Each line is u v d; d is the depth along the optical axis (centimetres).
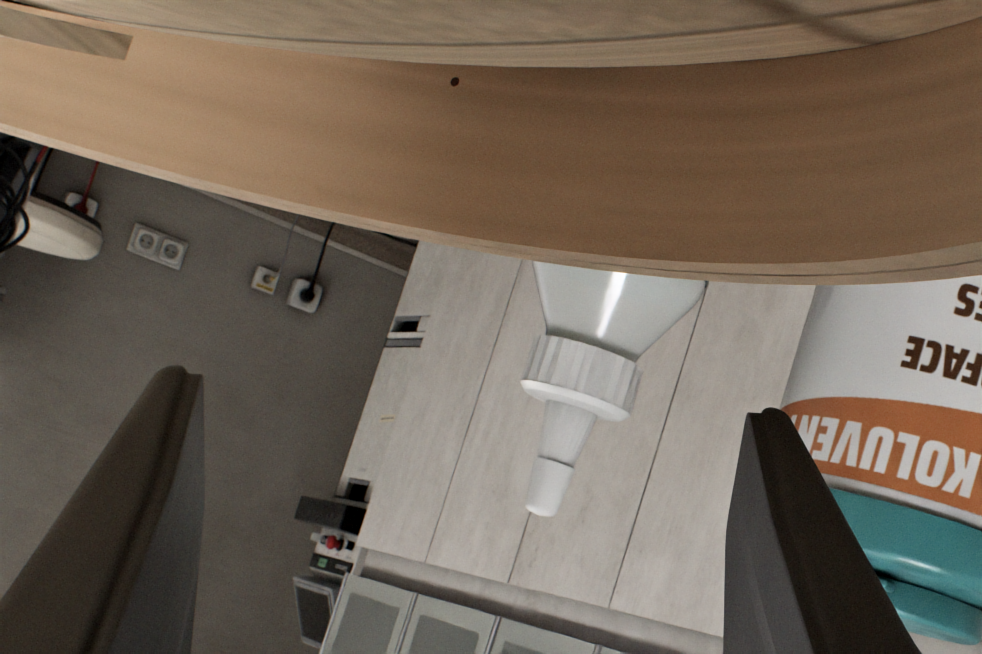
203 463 12.6
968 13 15.9
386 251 531.1
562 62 17.3
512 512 331.0
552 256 20.5
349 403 527.5
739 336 287.2
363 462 410.6
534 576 316.4
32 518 479.1
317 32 15.4
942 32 16.8
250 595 513.7
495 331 362.2
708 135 19.2
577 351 51.3
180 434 11.6
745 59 18.1
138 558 10.5
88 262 483.8
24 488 477.6
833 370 51.5
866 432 50.2
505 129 21.0
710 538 275.3
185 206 497.6
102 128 22.4
